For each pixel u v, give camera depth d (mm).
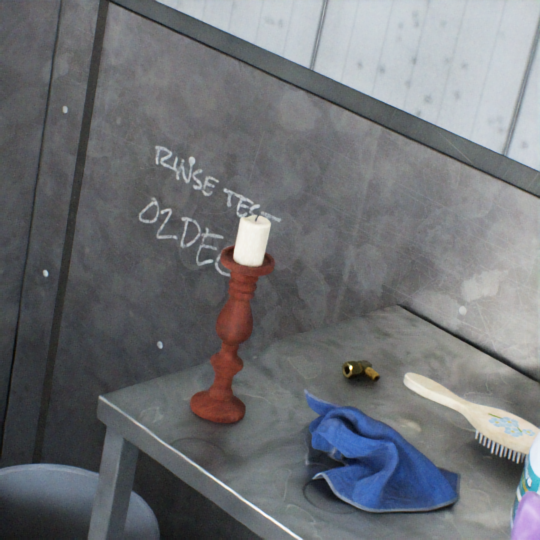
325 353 2170
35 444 3176
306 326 2553
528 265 2210
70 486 2494
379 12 2323
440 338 2298
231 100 2585
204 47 2609
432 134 2290
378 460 1870
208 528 2828
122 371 2928
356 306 2464
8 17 2776
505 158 2203
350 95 2391
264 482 1805
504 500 1877
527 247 2205
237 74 2564
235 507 1776
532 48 2139
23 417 3193
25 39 2829
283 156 2521
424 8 2261
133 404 1920
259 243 1836
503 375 2218
